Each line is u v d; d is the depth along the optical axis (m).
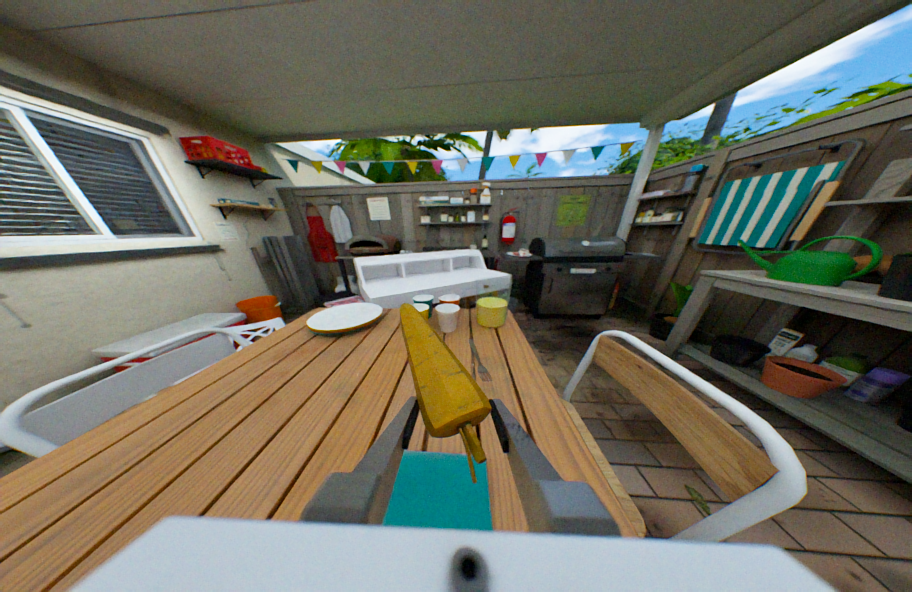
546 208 2.265
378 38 1.071
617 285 2.198
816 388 0.827
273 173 2.319
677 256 1.712
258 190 2.149
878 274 0.788
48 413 0.411
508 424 0.083
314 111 1.703
